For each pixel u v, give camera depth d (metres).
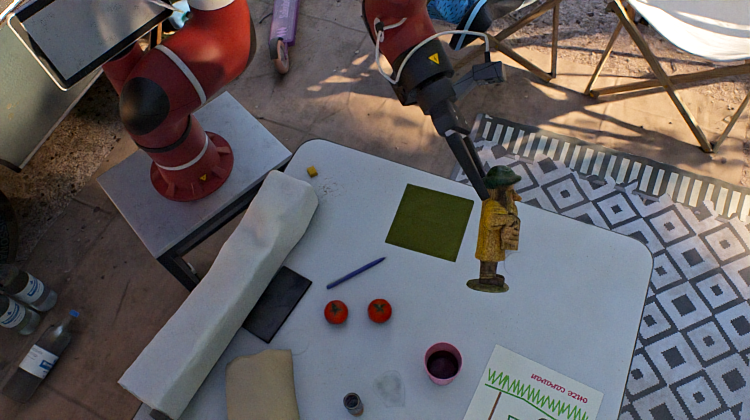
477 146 2.089
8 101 1.679
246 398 0.948
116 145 2.239
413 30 0.775
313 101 2.271
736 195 1.884
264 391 0.943
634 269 1.080
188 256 1.953
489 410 0.969
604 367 0.992
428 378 1.006
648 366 1.642
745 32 1.829
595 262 1.094
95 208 2.086
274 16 2.425
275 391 0.954
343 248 1.151
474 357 1.019
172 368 0.928
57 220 2.077
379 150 2.122
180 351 0.949
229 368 0.973
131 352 1.794
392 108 2.221
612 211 1.911
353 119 2.209
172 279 1.914
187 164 1.231
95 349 1.808
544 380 0.988
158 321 1.841
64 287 1.931
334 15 2.520
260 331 1.065
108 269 1.954
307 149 1.287
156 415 0.980
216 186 1.292
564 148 2.039
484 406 0.973
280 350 1.034
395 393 0.997
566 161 2.025
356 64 2.355
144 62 0.989
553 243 1.121
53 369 1.785
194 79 1.005
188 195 1.285
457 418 0.968
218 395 1.019
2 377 1.783
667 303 1.733
